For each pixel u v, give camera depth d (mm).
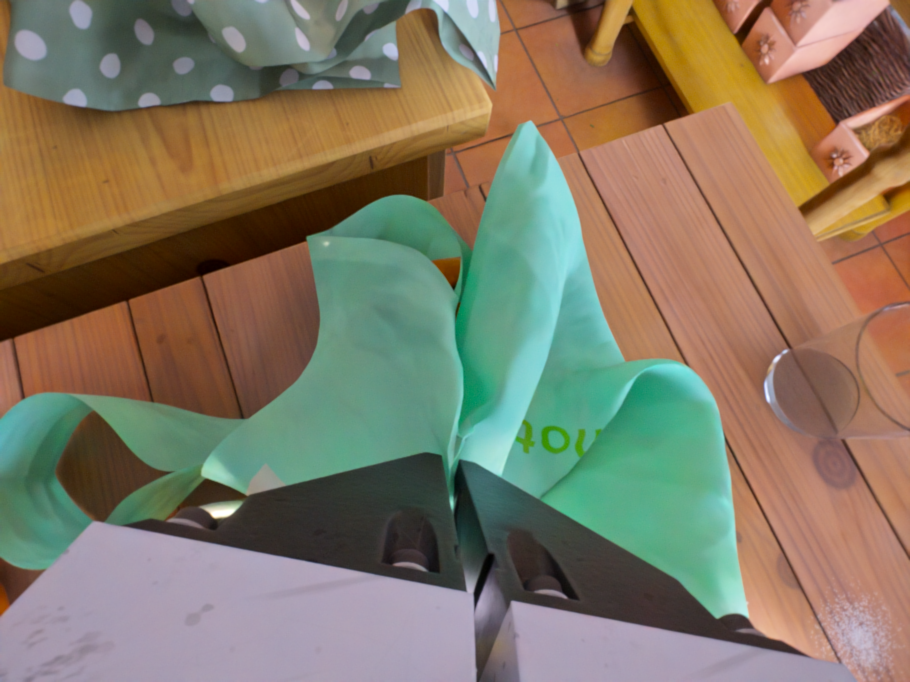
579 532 88
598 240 306
